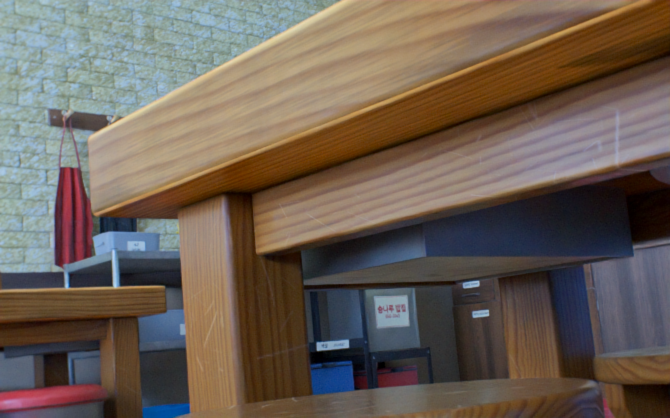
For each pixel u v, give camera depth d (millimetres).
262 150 668
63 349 2573
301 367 831
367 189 704
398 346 4419
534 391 565
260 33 4637
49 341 2461
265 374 801
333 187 735
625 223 1017
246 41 4562
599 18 452
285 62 644
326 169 744
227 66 701
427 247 774
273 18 4720
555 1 469
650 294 2786
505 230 857
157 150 780
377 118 603
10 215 3558
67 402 2229
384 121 613
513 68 518
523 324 1163
